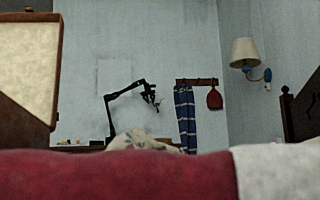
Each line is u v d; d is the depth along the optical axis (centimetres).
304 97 182.9
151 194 48.6
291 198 49.7
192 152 324.2
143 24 359.7
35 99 105.8
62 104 330.9
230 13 326.0
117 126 329.6
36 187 47.8
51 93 106.8
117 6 362.6
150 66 348.1
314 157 51.8
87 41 349.5
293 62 207.2
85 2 360.6
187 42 358.5
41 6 382.1
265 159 51.1
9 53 112.3
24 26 116.8
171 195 48.5
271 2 237.2
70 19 354.3
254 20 266.8
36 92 106.8
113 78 341.6
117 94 300.8
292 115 195.8
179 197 48.4
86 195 47.4
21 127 73.8
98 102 334.1
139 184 48.8
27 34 115.6
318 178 50.6
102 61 345.3
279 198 49.6
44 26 117.1
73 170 48.6
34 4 378.0
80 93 335.0
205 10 369.7
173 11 366.5
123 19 359.3
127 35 354.9
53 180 48.1
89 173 48.6
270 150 52.1
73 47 346.7
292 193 49.9
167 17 364.1
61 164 49.5
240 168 50.0
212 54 357.2
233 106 318.8
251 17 272.9
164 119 335.2
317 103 171.0
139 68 346.5
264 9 248.5
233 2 317.1
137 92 340.0
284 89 205.1
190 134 329.1
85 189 47.7
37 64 110.9
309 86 178.0
